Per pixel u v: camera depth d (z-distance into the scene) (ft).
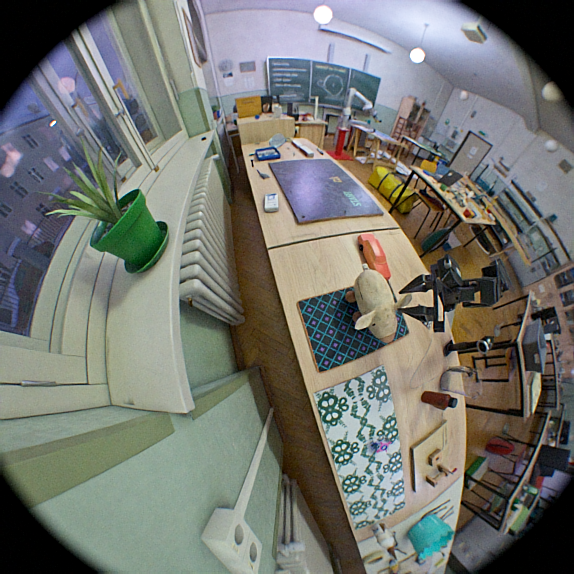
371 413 1.027
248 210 5.144
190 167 1.421
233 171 6.492
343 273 1.535
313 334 1.311
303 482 2.091
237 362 3.071
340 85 4.762
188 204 1.159
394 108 6.051
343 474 0.778
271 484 0.992
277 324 3.699
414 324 1.324
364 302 1.103
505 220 3.444
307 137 5.287
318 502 1.720
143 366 0.604
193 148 1.854
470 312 3.620
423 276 0.854
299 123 4.472
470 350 2.574
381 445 0.812
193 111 1.790
